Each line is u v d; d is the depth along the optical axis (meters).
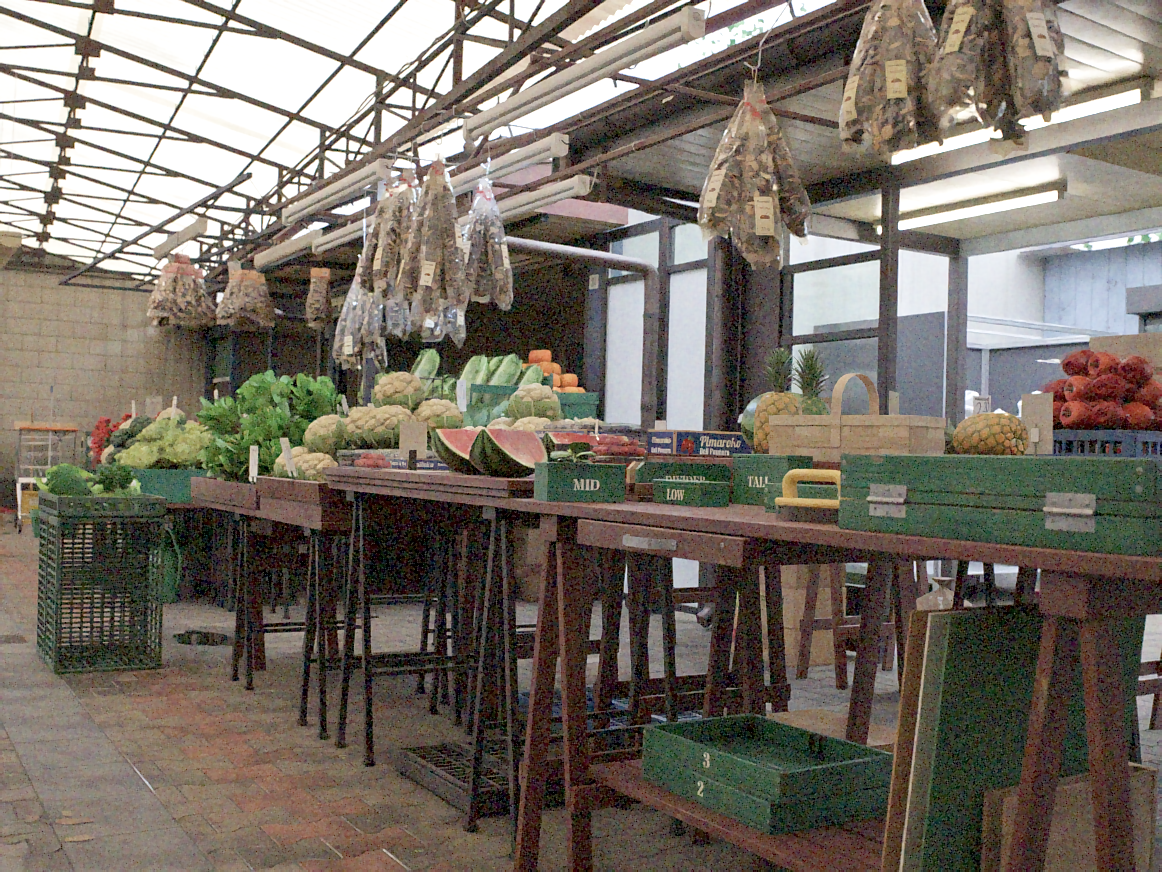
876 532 1.701
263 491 4.177
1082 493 1.420
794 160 5.561
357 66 6.488
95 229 12.879
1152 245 8.952
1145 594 1.455
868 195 5.716
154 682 4.528
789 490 1.987
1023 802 1.477
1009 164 5.030
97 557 4.946
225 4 6.232
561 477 2.507
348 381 11.946
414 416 3.924
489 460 2.772
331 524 3.689
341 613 6.630
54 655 4.609
